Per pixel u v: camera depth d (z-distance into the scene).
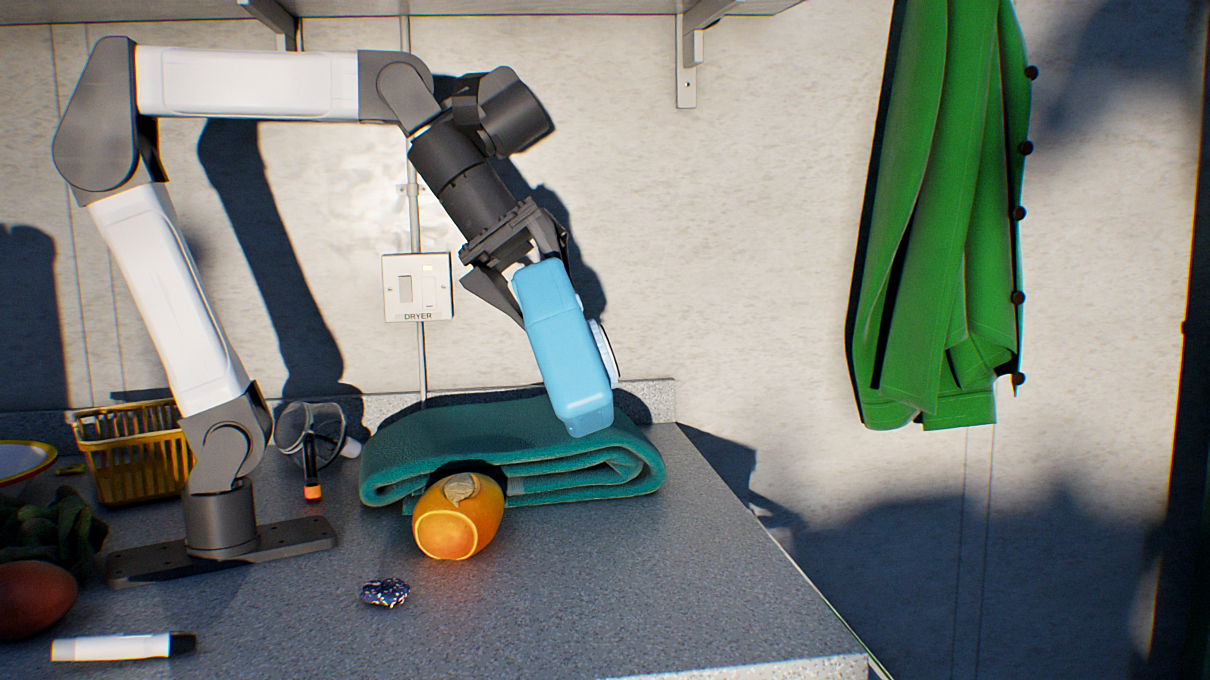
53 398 1.173
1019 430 1.366
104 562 0.832
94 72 0.712
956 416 1.244
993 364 1.206
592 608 0.728
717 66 1.210
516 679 0.626
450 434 1.030
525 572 0.799
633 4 1.102
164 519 0.940
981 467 1.368
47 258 1.142
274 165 1.159
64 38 1.098
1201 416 1.405
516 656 0.656
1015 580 1.412
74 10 1.009
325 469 1.099
